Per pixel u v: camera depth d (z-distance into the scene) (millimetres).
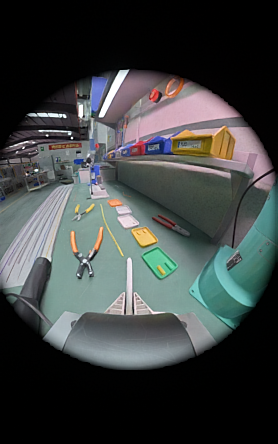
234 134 198
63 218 411
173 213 504
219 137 136
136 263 247
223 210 302
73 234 307
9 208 2193
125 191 802
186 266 239
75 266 223
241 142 190
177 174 463
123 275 217
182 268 234
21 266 186
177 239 332
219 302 122
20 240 252
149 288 192
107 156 778
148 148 295
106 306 156
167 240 327
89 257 238
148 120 526
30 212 2019
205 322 124
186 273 221
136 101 481
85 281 194
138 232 341
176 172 465
